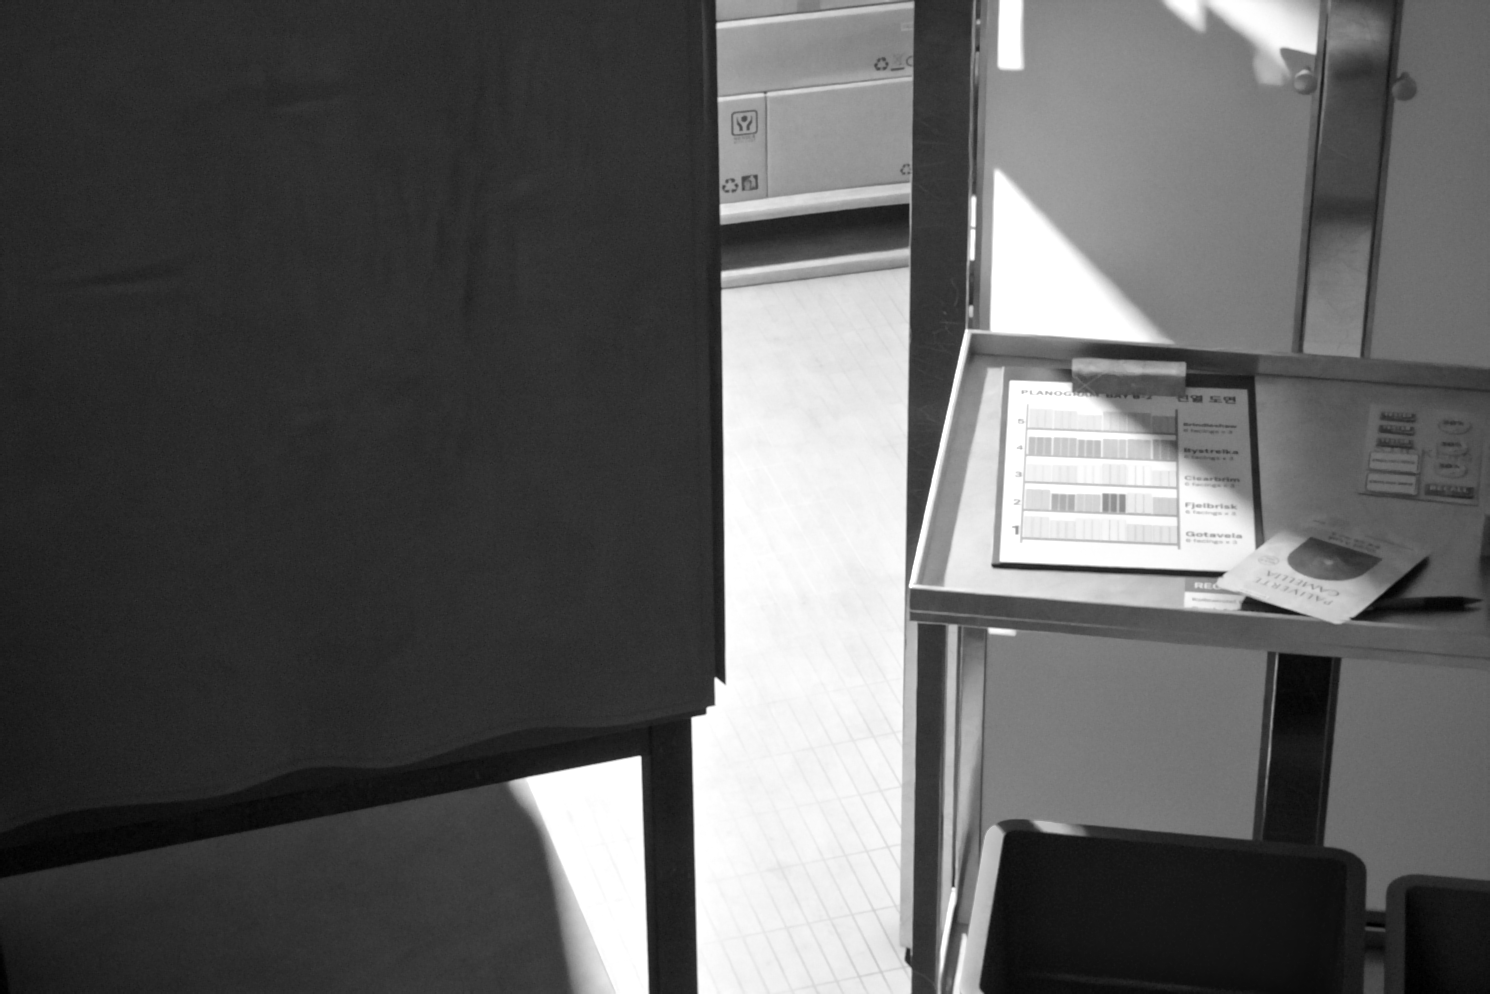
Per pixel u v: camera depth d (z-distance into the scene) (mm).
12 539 2638
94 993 3467
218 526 2670
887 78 5001
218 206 2538
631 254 2644
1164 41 3272
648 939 3071
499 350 2670
